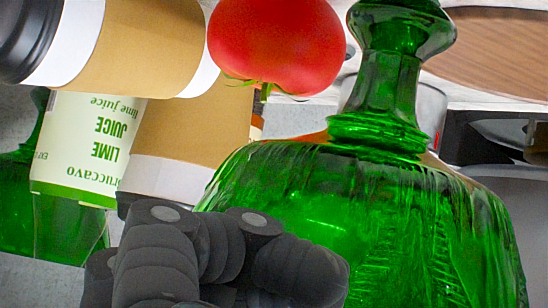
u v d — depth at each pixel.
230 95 0.544
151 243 0.187
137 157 0.540
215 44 0.427
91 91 0.458
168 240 0.189
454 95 0.598
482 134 0.839
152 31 0.452
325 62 0.423
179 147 0.529
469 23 0.433
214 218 0.206
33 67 0.423
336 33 0.427
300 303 0.208
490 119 0.778
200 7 0.482
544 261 0.664
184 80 0.474
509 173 0.696
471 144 0.765
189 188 0.526
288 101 0.732
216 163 0.533
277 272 0.206
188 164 0.529
